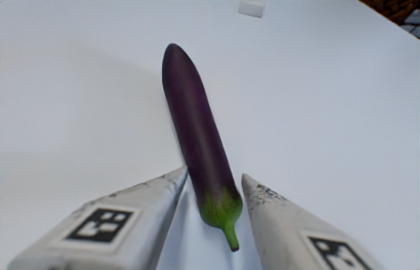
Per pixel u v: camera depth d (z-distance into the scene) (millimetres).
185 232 132
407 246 138
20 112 192
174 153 173
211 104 218
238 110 215
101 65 252
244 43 321
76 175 154
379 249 136
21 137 173
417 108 238
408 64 307
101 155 167
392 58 317
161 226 66
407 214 153
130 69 251
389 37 370
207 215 109
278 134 196
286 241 58
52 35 291
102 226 53
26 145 168
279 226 65
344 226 143
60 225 53
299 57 303
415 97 252
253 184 108
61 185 148
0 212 135
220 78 252
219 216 107
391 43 354
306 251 53
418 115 230
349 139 198
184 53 200
